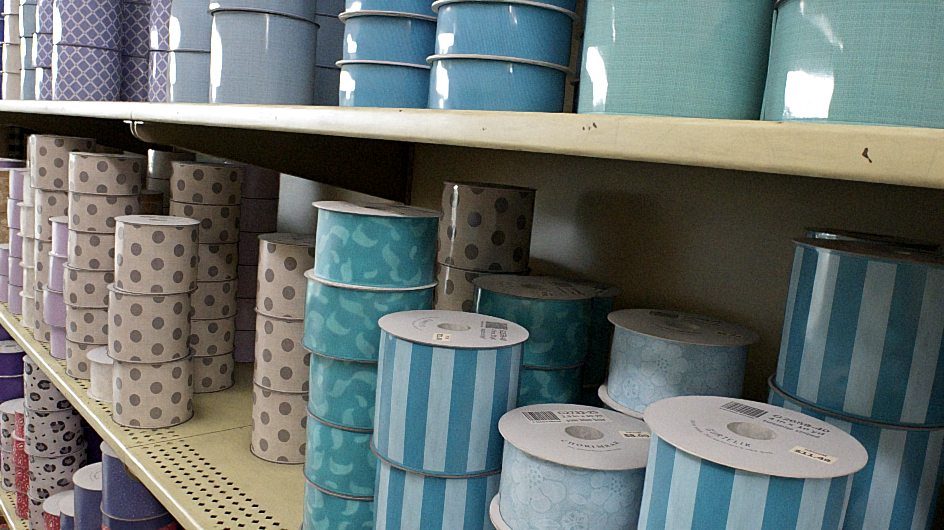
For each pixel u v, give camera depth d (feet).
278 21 2.678
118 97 4.602
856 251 1.541
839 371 1.537
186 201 4.095
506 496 1.730
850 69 1.114
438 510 1.910
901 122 1.085
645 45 1.386
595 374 2.792
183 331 3.733
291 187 5.219
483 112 1.605
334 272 2.188
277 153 3.673
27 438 5.210
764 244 2.728
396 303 2.181
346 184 3.974
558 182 3.442
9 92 5.528
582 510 1.603
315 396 2.296
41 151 4.707
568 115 1.434
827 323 1.555
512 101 1.772
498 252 3.012
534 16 1.750
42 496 5.260
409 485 1.924
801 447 1.335
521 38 1.748
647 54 1.386
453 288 3.073
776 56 1.263
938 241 2.301
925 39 1.061
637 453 1.666
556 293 2.353
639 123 1.312
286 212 5.281
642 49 1.390
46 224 4.797
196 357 4.213
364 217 2.134
